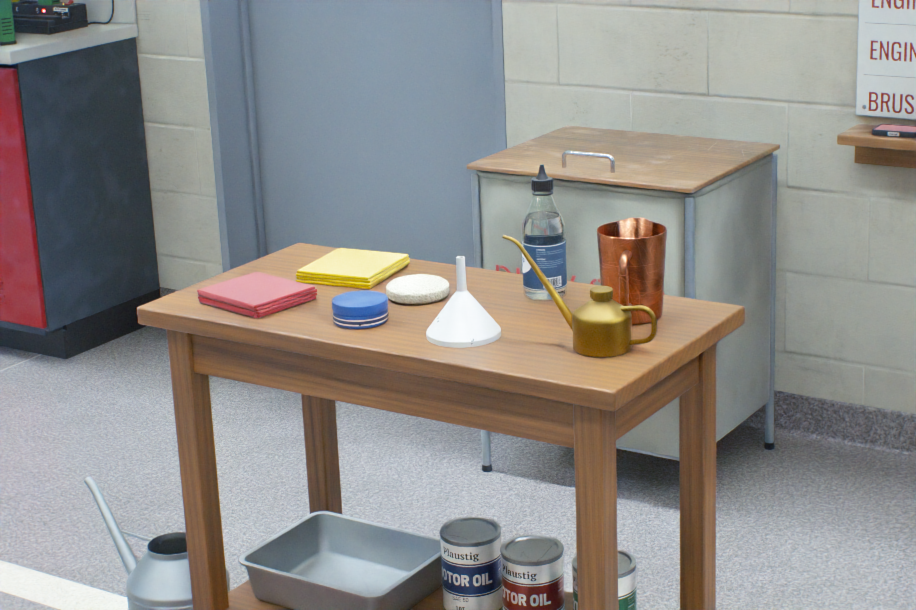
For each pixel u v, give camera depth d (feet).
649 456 13.808
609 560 8.169
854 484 13.134
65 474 13.952
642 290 8.536
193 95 16.674
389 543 10.121
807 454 13.715
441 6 15.495
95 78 16.474
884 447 13.723
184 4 16.433
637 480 13.371
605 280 8.600
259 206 17.223
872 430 13.742
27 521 13.115
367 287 9.347
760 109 13.535
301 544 10.237
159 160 17.150
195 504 9.513
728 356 12.864
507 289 9.246
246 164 17.035
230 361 9.119
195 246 17.204
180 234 17.270
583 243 12.576
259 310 8.939
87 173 16.550
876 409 13.677
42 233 16.171
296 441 14.417
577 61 14.299
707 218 12.244
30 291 16.302
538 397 7.966
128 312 17.268
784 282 13.832
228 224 16.929
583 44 14.225
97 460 14.203
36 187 16.034
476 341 8.385
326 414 10.327
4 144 15.945
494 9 14.595
